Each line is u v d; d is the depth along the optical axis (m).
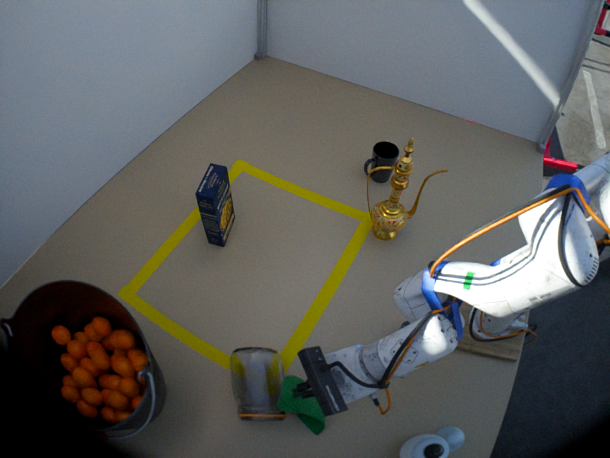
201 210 0.853
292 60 1.705
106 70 0.942
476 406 0.600
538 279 0.393
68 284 0.543
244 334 0.737
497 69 1.346
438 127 1.445
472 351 0.720
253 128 1.340
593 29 1.092
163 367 0.618
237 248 0.939
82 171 0.926
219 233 0.897
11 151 0.667
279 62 1.712
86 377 0.456
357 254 0.967
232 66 1.568
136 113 1.107
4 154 0.645
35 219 0.760
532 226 0.420
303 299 0.840
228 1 1.401
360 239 1.009
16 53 0.638
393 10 1.405
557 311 1.506
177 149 1.207
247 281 0.861
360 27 1.494
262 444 0.507
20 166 0.700
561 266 0.373
